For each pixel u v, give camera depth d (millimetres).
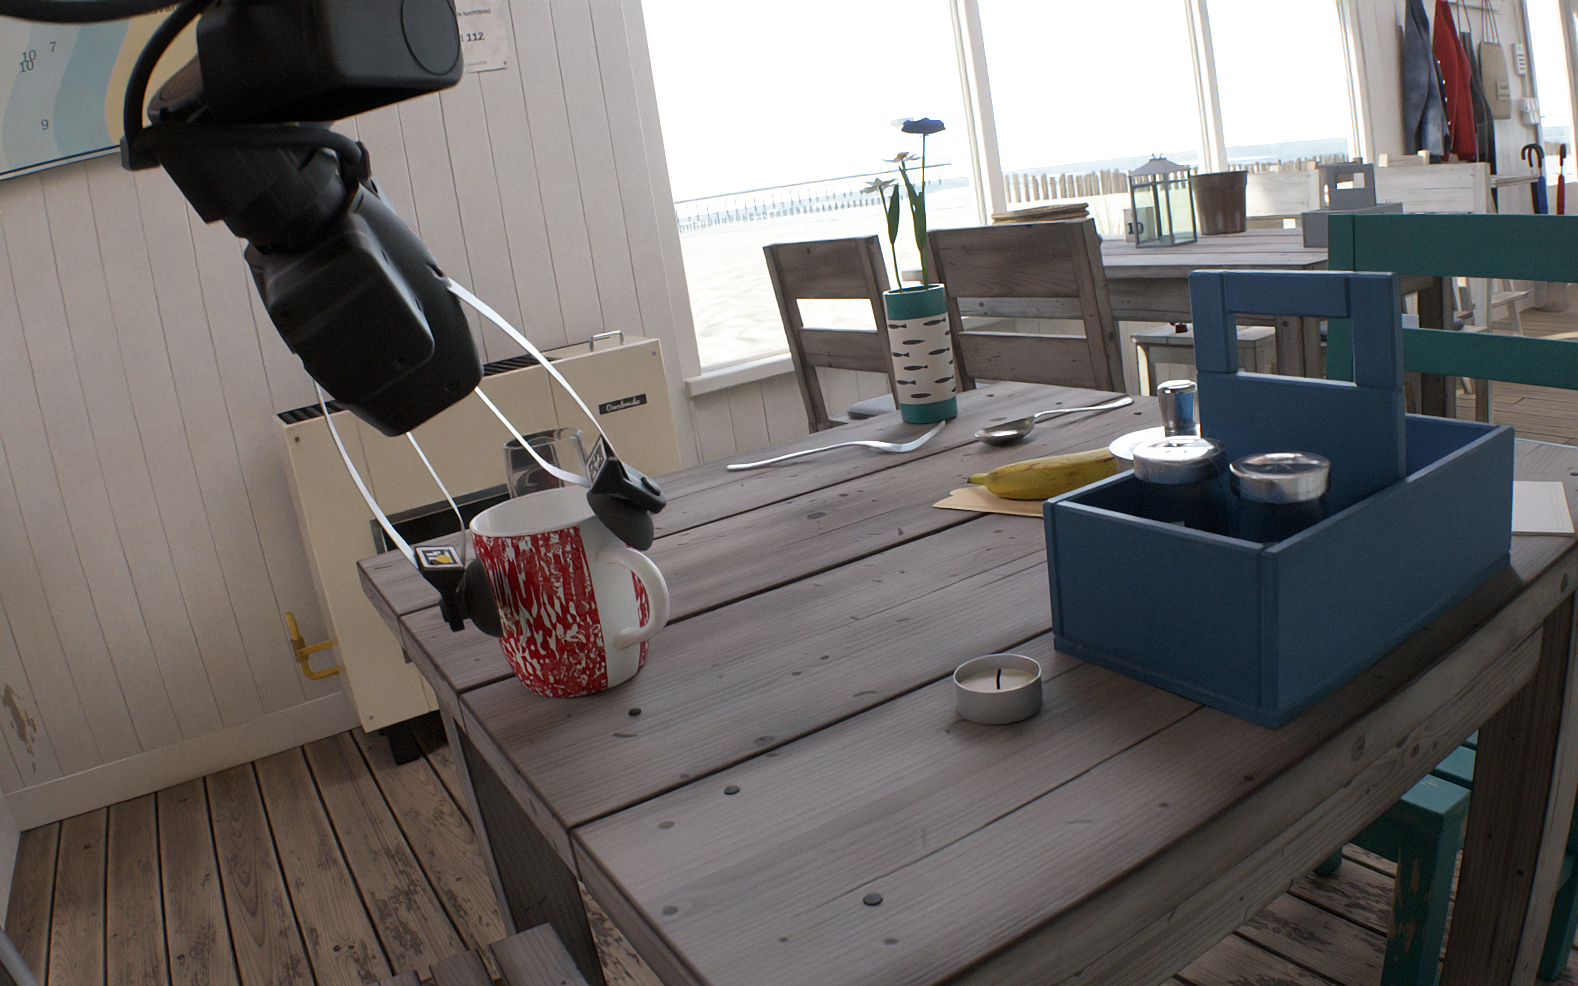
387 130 2273
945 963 316
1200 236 2700
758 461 1002
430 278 400
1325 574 409
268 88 295
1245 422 511
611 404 2314
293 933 1629
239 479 2218
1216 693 433
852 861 378
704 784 448
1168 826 363
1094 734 435
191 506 2171
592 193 2535
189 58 2006
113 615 2108
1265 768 385
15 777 2019
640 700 542
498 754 518
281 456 2208
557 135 2470
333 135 348
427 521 2345
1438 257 1103
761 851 393
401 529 2318
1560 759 637
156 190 2042
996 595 603
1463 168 2567
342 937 1611
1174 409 614
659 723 514
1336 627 420
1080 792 396
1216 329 512
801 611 627
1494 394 3639
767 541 763
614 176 2556
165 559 2155
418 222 2341
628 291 2617
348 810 2030
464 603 514
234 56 294
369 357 370
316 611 2340
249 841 1941
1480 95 4546
